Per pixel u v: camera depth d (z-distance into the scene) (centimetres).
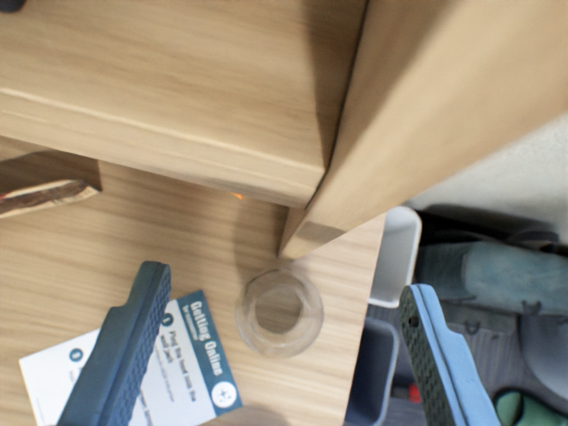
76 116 10.7
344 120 9.6
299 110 10.4
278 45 10.7
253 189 14.4
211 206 50.2
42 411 45.9
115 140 12.2
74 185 44.6
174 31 10.6
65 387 46.4
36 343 47.1
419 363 15.6
